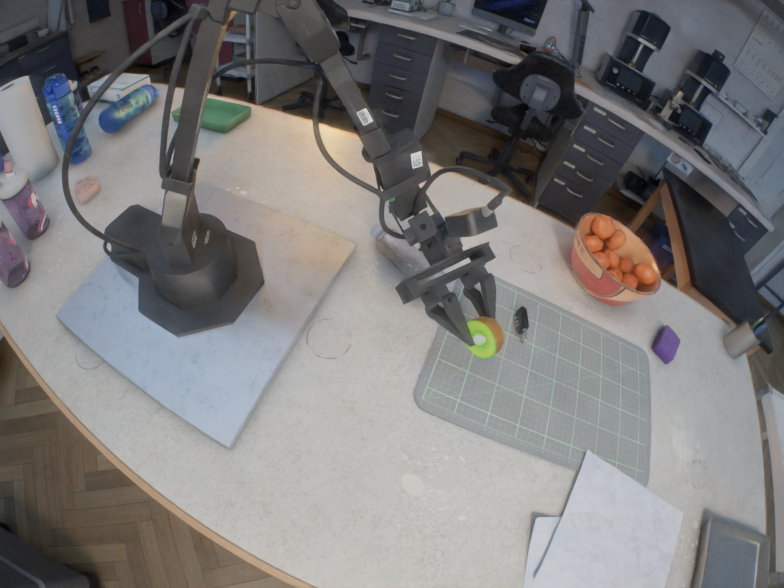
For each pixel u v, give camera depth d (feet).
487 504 1.273
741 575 0.968
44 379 1.152
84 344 1.319
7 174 1.216
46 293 1.406
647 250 2.113
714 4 3.969
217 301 1.538
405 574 1.059
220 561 2.803
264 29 6.910
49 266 1.506
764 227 4.755
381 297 1.826
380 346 1.652
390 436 1.399
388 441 1.384
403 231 1.435
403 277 1.936
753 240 5.106
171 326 1.413
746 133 5.609
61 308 1.338
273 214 1.986
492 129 9.497
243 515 1.092
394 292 1.862
